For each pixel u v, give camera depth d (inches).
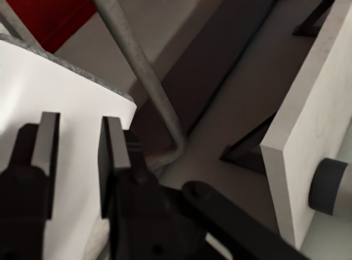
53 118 4.75
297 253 3.35
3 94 5.94
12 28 11.13
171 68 32.27
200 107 27.55
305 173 14.99
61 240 7.58
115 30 13.62
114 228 3.99
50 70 6.39
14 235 2.58
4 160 6.09
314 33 29.55
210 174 23.89
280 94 26.60
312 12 29.01
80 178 7.60
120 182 3.74
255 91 27.69
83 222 8.05
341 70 16.23
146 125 28.25
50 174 3.88
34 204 3.18
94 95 7.36
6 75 5.95
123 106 8.21
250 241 3.36
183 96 29.09
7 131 6.04
